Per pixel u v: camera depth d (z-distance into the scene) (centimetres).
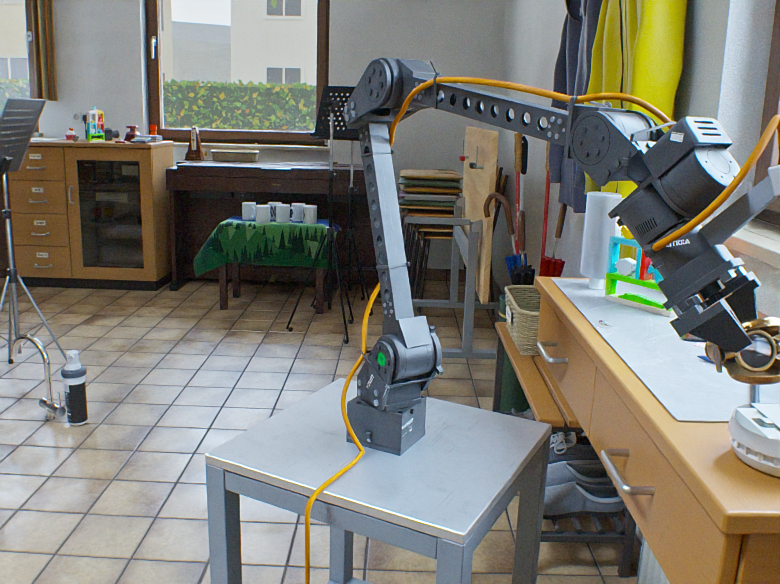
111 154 435.8
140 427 263.7
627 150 67.4
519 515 125.0
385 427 110.2
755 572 63.3
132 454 243.3
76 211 444.1
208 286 476.1
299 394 300.5
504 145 460.3
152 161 438.6
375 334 385.3
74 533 195.8
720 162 63.5
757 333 64.4
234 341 365.8
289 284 488.9
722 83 147.4
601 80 192.0
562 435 212.0
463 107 89.7
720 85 147.9
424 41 477.7
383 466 106.3
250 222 414.9
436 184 418.9
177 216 462.6
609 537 182.3
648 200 67.2
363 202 456.0
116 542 192.8
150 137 449.2
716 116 149.7
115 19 475.6
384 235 107.5
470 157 368.1
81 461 236.4
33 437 251.8
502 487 101.5
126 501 213.4
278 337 374.7
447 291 484.1
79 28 477.0
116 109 489.4
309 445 112.2
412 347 106.3
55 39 478.7
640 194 67.5
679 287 64.9
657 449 80.8
